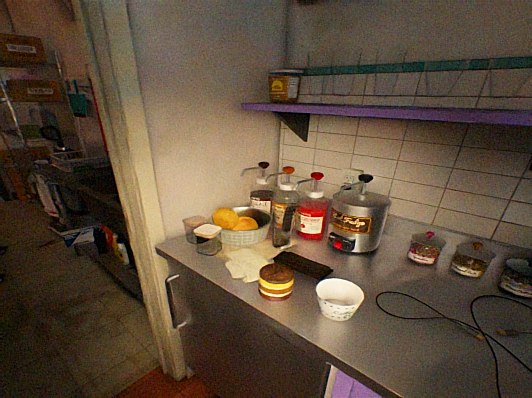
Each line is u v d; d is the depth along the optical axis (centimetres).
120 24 66.4
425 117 63.7
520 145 74.6
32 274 207.3
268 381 82.0
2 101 242.3
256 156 118.1
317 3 95.6
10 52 225.6
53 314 170.3
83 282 199.4
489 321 64.8
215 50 88.0
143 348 148.4
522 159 75.4
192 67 84.6
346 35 93.2
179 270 94.8
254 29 95.4
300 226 100.3
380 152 98.6
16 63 249.2
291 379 73.6
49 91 252.1
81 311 173.0
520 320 65.2
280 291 68.6
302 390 72.0
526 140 73.6
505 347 58.1
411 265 85.9
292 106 84.7
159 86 79.6
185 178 96.7
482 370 53.1
